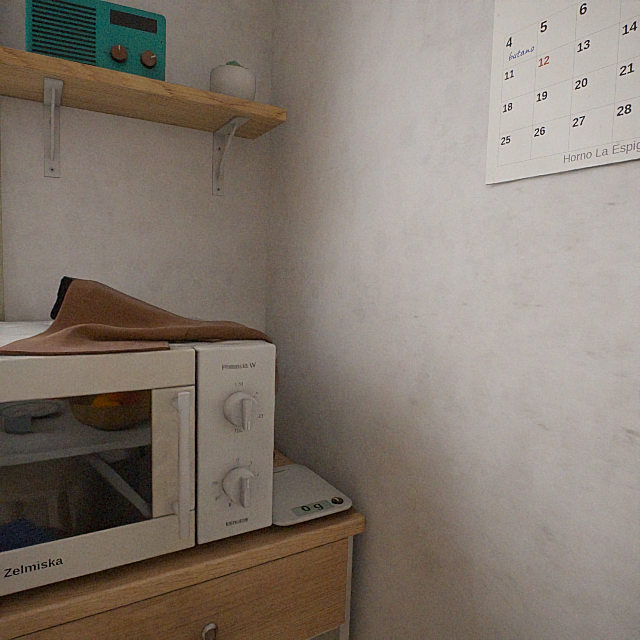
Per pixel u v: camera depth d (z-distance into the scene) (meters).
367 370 0.702
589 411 0.417
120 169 0.837
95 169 0.816
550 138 0.437
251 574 0.596
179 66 0.870
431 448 0.590
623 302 0.391
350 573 0.702
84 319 0.593
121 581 0.518
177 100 0.743
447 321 0.562
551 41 0.433
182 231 0.904
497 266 0.499
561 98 0.426
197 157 0.904
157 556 0.567
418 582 0.614
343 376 0.757
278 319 0.957
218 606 0.577
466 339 0.538
